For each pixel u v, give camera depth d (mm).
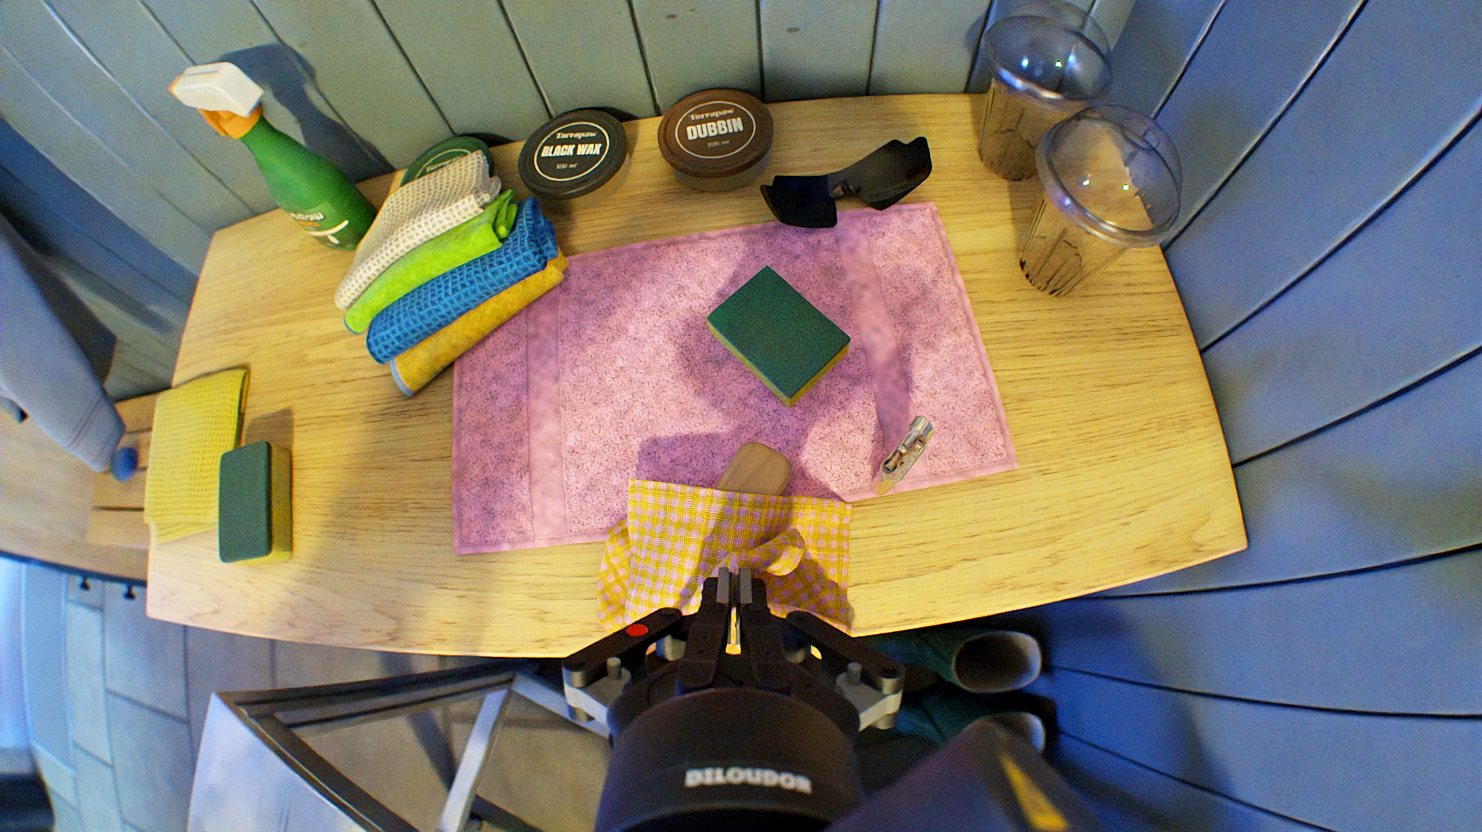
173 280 570
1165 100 388
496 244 396
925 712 879
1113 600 555
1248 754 311
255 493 364
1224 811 322
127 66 279
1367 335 229
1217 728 357
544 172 449
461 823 856
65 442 335
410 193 434
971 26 424
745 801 109
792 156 475
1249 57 278
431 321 395
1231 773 326
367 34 357
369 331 400
